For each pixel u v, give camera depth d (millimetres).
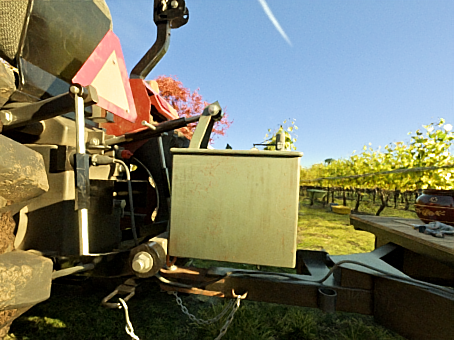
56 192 717
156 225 1084
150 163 1334
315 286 713
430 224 973
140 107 1226
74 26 872
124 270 468
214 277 755
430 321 574
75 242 760
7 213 328
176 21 1379
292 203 465
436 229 938
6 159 297
